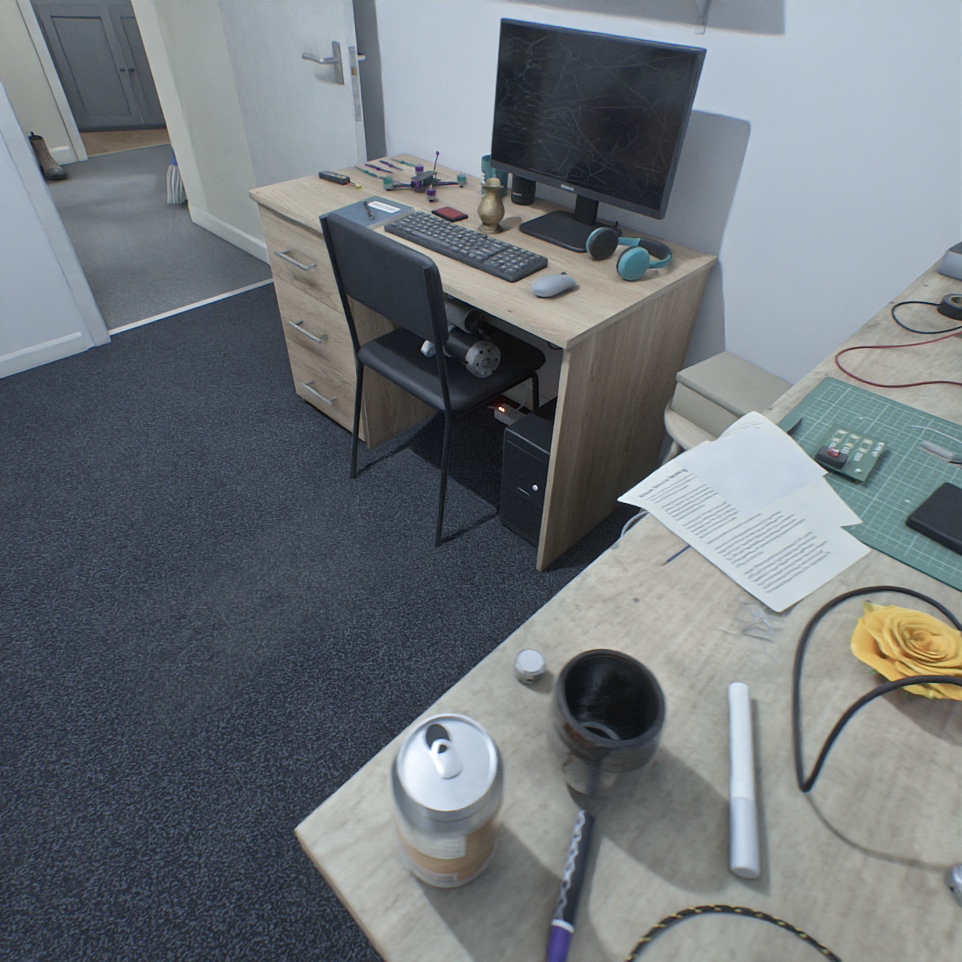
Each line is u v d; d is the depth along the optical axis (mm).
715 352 1743
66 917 1169
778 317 1580
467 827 348
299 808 1309
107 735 1414
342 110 2079
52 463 2078
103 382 2427
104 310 2843
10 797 1318
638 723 471
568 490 1653
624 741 399
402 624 1645
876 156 1299
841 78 1281
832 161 1353
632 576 613
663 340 1627
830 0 1240
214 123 3008
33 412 2277
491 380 1679
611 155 1481
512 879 420
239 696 1487
